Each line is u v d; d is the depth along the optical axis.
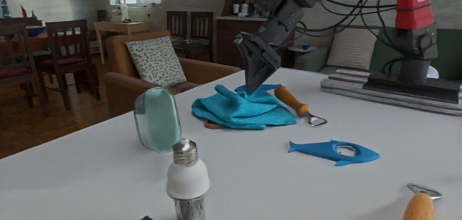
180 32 4.497
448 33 2.432
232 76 0.948
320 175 0.420
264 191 0.387
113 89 2.040
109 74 2.081
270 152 0.484
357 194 0.377
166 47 2.288
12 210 0.356
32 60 2.641
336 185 0.396
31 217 0.344
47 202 0.370
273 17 0.579
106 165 0.452
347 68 2.795
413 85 0.689
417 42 0.645
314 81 0.880
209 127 0.574
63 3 5.156
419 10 0.625
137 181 0.412
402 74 0.707
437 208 0.349
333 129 0.563
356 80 0.786
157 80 2.154
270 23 0.579
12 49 2.489
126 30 4.449
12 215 0.348
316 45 3.302
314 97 0.742
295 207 0.356
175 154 0.285
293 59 3.293
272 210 0.352
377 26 2.753
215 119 0.574
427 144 0.500
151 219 0.339
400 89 0.679
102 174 0.429
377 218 0.335
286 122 0.581
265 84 0.830
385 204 0.358
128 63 2.176
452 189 0.383
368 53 2.662
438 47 2.482
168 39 2.361
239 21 3.331
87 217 0.343
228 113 0.561
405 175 0.415
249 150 0.492
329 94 0.763
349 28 2.829
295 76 0.938
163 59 2.218
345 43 2.765
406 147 0.491
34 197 0.379
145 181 0.412
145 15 4.856
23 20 3.573
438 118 0.604
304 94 0.766
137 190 0.392
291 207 0.357
